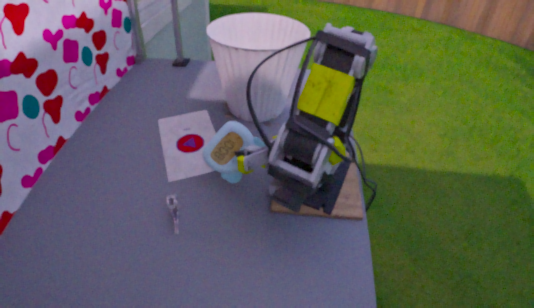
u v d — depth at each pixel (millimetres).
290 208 491
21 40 504
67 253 500
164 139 771
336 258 556
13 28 471
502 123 2399
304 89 429
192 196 643
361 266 544
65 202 589
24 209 556
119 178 660
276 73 715
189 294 480
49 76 626
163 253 534
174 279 497
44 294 428
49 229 532
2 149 496
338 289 507
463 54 3660
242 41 867
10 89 500
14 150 535
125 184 649
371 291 505
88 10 728
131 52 1041
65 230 537
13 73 501
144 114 849
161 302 462
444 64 3291
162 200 626
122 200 614
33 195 589
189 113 863
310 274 528
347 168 713
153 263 515
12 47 482
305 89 429
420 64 3069
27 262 466
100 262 500
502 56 4018
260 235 584
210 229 585
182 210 613
